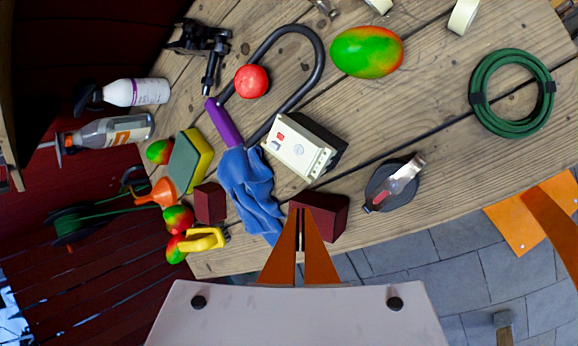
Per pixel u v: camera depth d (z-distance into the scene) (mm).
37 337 735
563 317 718
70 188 951
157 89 514
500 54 202
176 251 582
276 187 430
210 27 400
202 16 443
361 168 342
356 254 1379
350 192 358
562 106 183
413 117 289
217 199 488
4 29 132
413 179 278
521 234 863
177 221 530
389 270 1286
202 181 548
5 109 203
